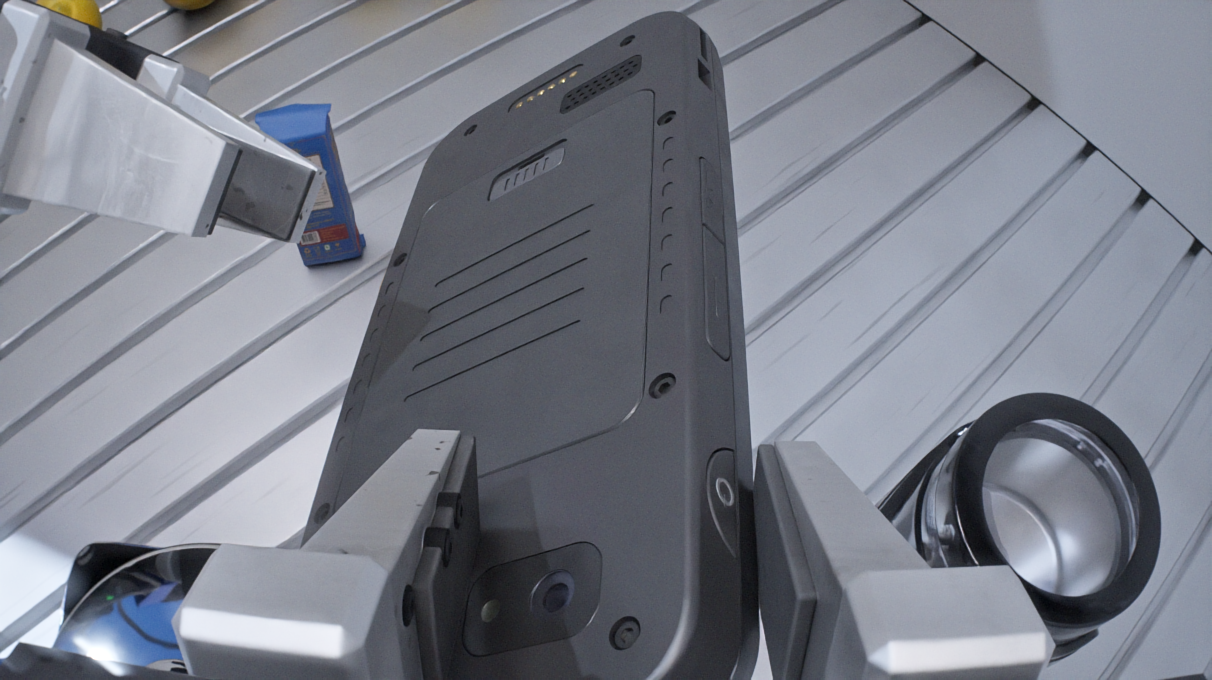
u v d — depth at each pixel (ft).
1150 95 1.720
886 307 1.660
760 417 1.531
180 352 1.538
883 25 2.094
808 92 2.000
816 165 1.836
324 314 1.593
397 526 0.273
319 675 0.200
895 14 2.123
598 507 0.348
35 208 1.696
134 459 1.426
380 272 1.691
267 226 0.554
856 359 1.601
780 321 1.631
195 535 1.368
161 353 1.534
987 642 0.199
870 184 1.814
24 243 1.648
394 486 0.303
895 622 0.206
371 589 0.218
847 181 1.814
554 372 0.419
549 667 0.310
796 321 1.633
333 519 0.275
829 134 1.880
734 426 0.374
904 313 1.655
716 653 0.296
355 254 1.629
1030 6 1.856
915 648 0.199
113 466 1.416
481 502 0.391
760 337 1.612
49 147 0.410
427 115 1.851
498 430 0.416
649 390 0.374
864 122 1.907
